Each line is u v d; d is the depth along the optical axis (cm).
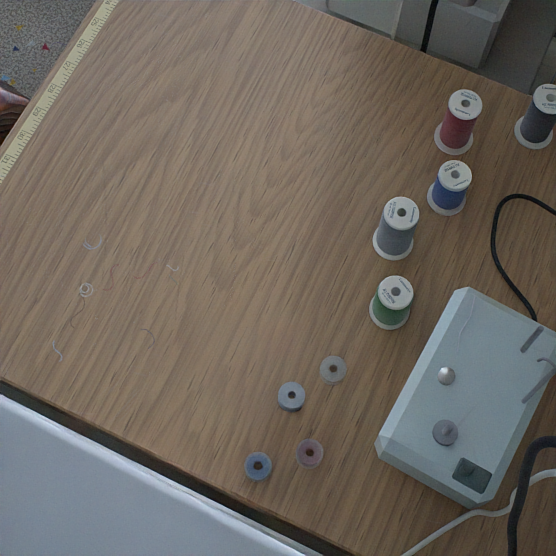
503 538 68.4
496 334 68.8
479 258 76.4
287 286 75.5
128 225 77.4
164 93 82.0
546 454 70.6
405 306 70.6
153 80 82.4
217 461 70.4
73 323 74.3
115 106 81.5
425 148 80.1
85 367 73.0
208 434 71.1
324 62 83.2
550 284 75.6
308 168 79.3
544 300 75.1
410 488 69.7
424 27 90.5
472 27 87.3
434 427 66.0
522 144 80.1
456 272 76.0
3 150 79.9
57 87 82.1
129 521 31.2
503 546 68.2
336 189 78.6
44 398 72.1
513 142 80.3
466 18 86.6
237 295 75.2
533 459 49.8
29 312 74.6
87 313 74.6
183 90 82.1
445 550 68.1
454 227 77.4
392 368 73.0
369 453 70.6
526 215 77.8
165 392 72.3
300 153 79.9
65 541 30.9
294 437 71.0
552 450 70.7
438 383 67.5
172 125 80.8
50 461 31.9
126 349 73.5
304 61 83.2
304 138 80.4
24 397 86.4
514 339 68.7
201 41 83.9
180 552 30.8
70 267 76.0
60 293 75.2
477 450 65.7
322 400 72.1
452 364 68.0
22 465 31.9
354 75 82.7
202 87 82.2
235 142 80.2
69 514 31.3
